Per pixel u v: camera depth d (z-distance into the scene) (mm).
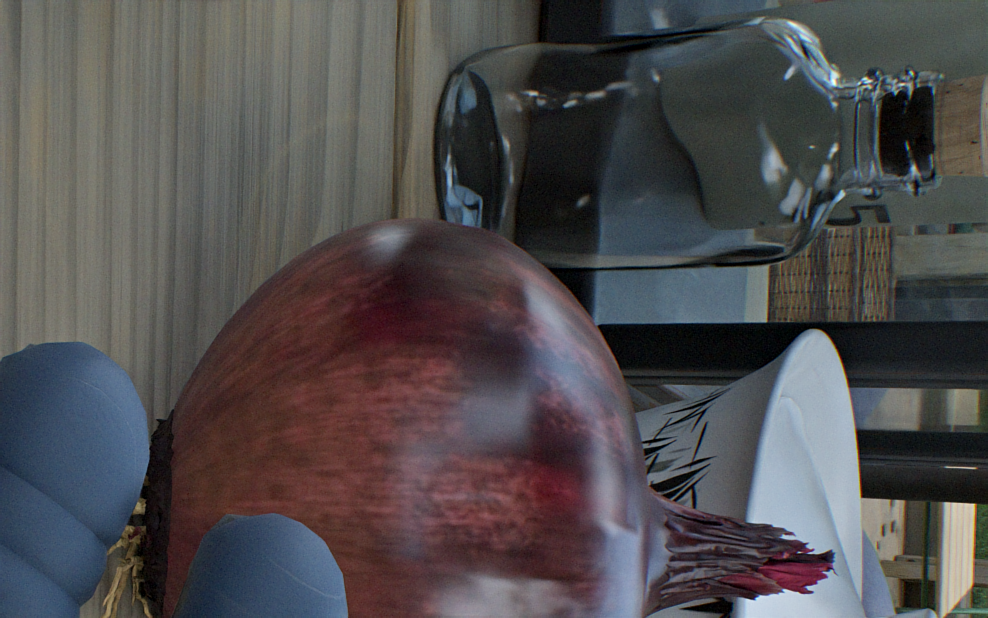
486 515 193
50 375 99
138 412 102
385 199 303
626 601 203
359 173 294
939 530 2696
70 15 221
